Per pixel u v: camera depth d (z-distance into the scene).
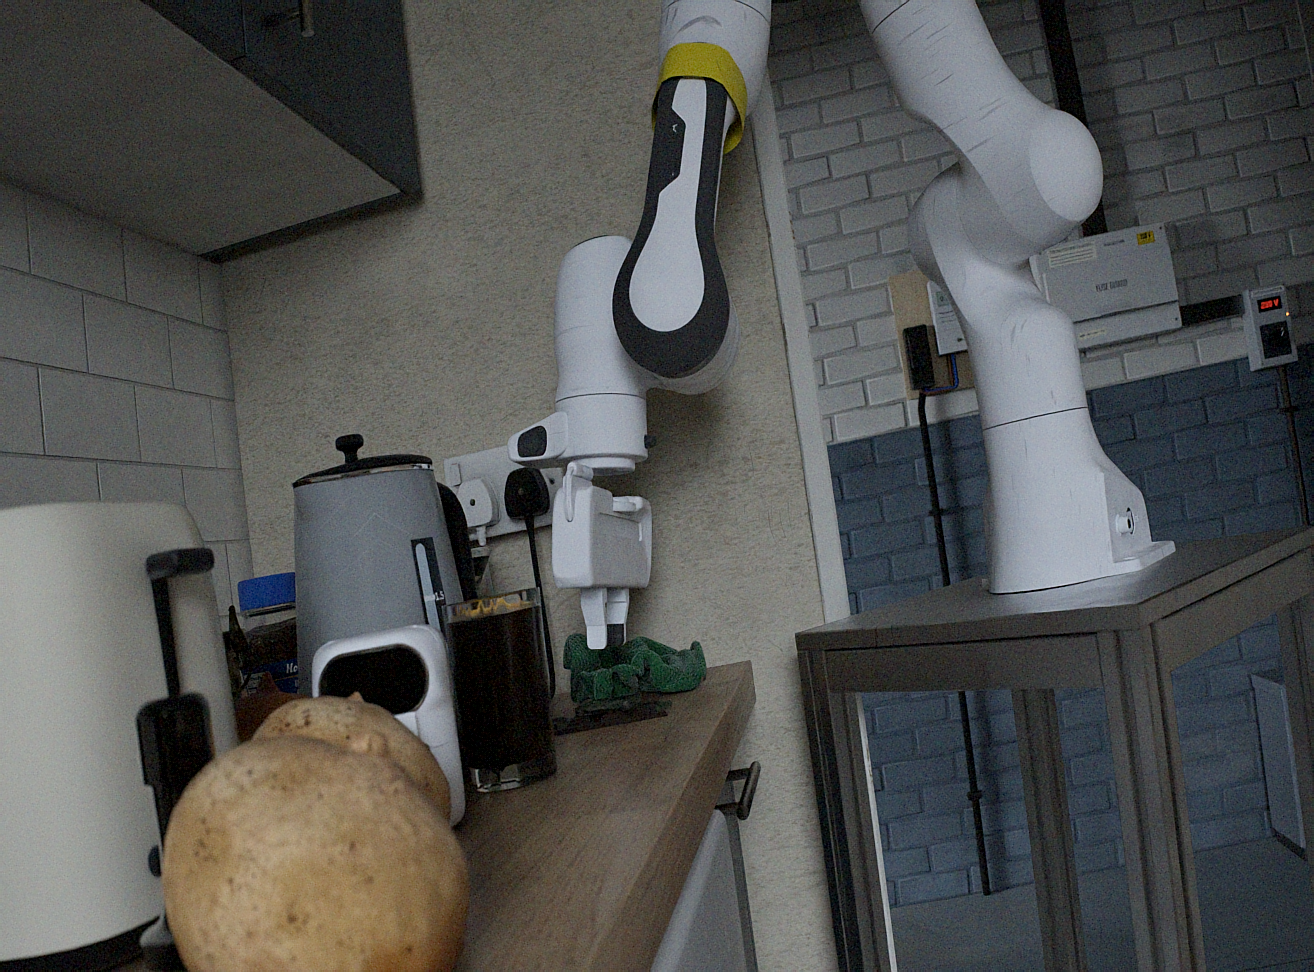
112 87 0.835
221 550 1.240
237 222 1.198
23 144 0.889
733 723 0.922
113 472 1.055
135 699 0.476
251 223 1.211
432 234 1.276
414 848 0.328
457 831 0.621
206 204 1.124
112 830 0.449
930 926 2.833
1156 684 0.754
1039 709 1.238
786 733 1.181
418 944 0.315
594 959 0.383
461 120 1.274
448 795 0.494
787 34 3.160
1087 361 2.975
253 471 1.312
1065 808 1.248
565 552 0.872
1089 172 0.928
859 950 1.017
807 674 1.050
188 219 1.153
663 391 1.218
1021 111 0.956
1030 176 0.932
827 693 1.029
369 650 0.601
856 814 1.040
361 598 0.774
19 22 0.713
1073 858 1.248
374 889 0.308
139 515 0.512
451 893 0.337
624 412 0.942
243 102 0.919
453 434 1.263
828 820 1.041
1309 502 2.843
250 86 0.894
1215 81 2.921
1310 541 0.975
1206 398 2.907
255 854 0.301
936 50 0.989
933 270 1.092
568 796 0.662
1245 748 2.857
